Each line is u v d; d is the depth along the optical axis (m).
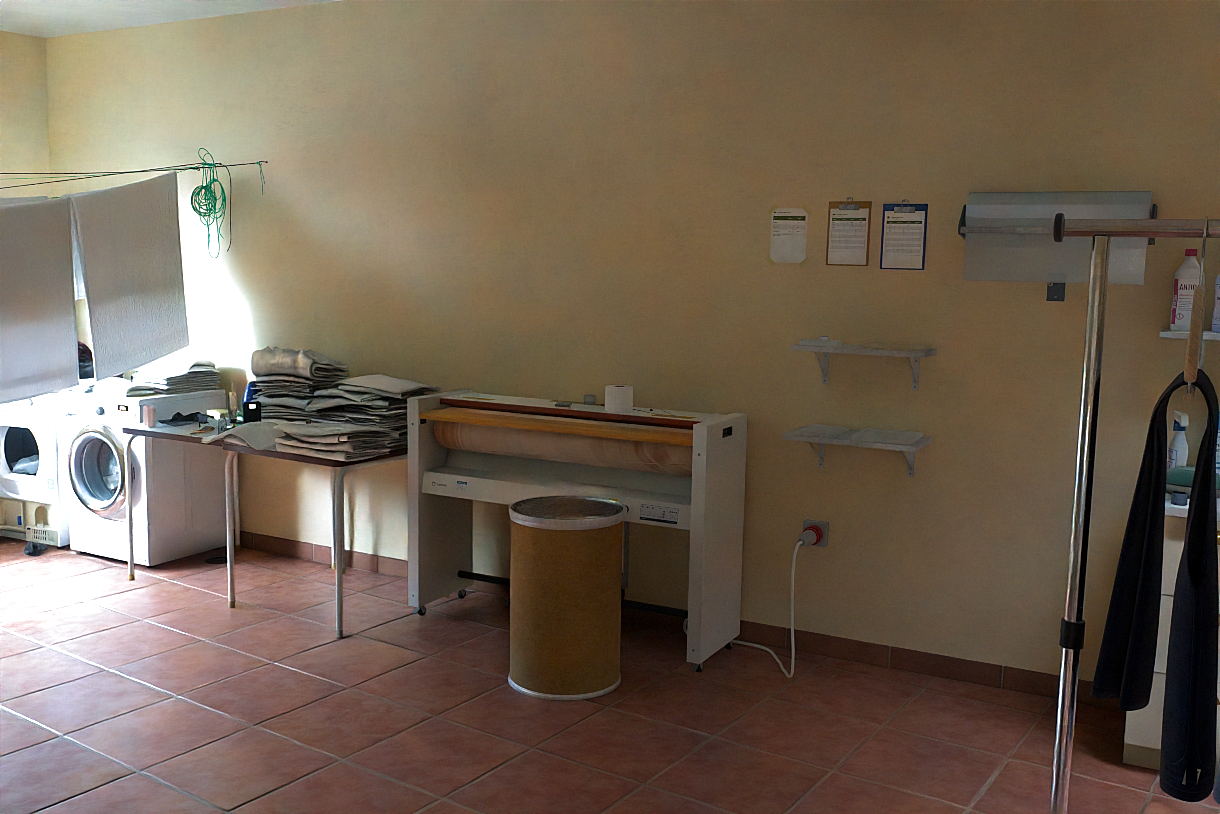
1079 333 3.914
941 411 4.168
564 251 4.859
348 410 4.959
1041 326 3.971
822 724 3.814
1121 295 3.838
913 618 4.297
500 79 4.923
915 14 4.065
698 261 4.568
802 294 4.375
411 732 3.686
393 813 3.144
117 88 6.078
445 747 3.578
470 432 4.671
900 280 4.190
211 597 5.093
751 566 4.595
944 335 4.134
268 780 3.325
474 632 4.691
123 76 6.047
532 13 4.814
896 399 4.243
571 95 4.765
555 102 4.805
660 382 4.705
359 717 3.797
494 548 5.197
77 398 5.615
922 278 4.151
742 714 3.890
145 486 5.451
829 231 4.289
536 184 4.891
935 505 4.214
